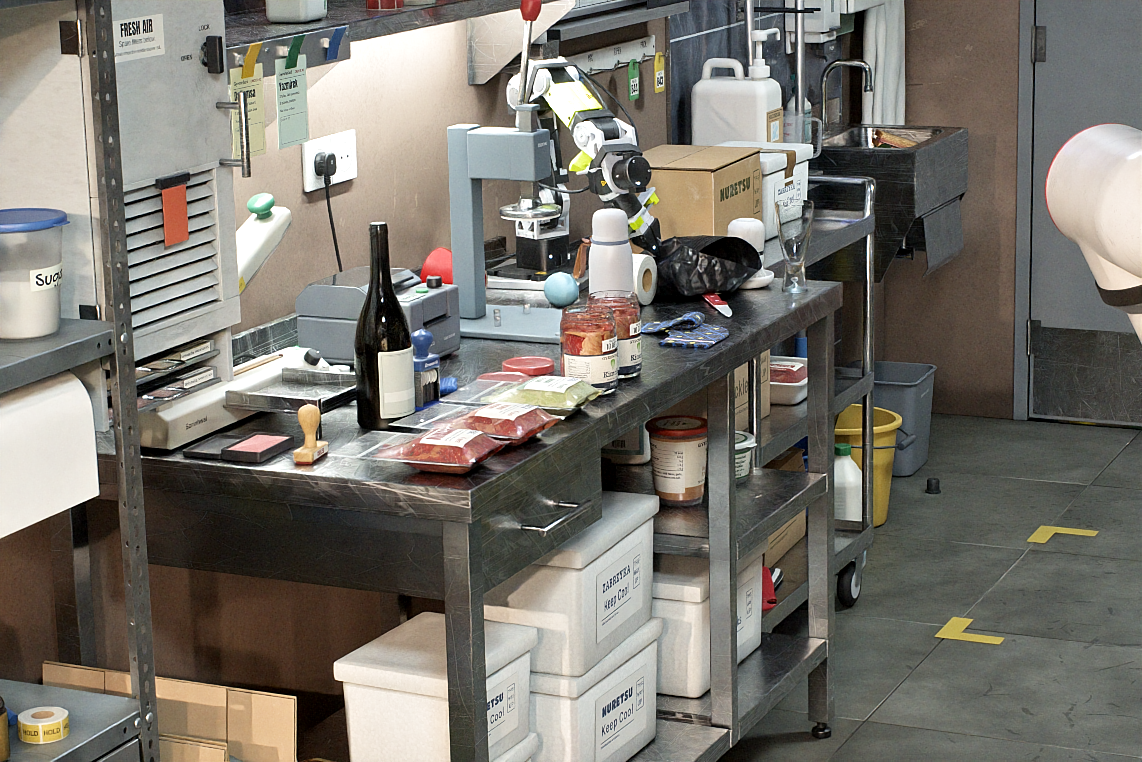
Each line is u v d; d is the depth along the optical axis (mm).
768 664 4652
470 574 3390
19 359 2881
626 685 4163
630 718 4192
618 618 4107
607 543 4020
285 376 3812
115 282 3030
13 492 2911
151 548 3658
